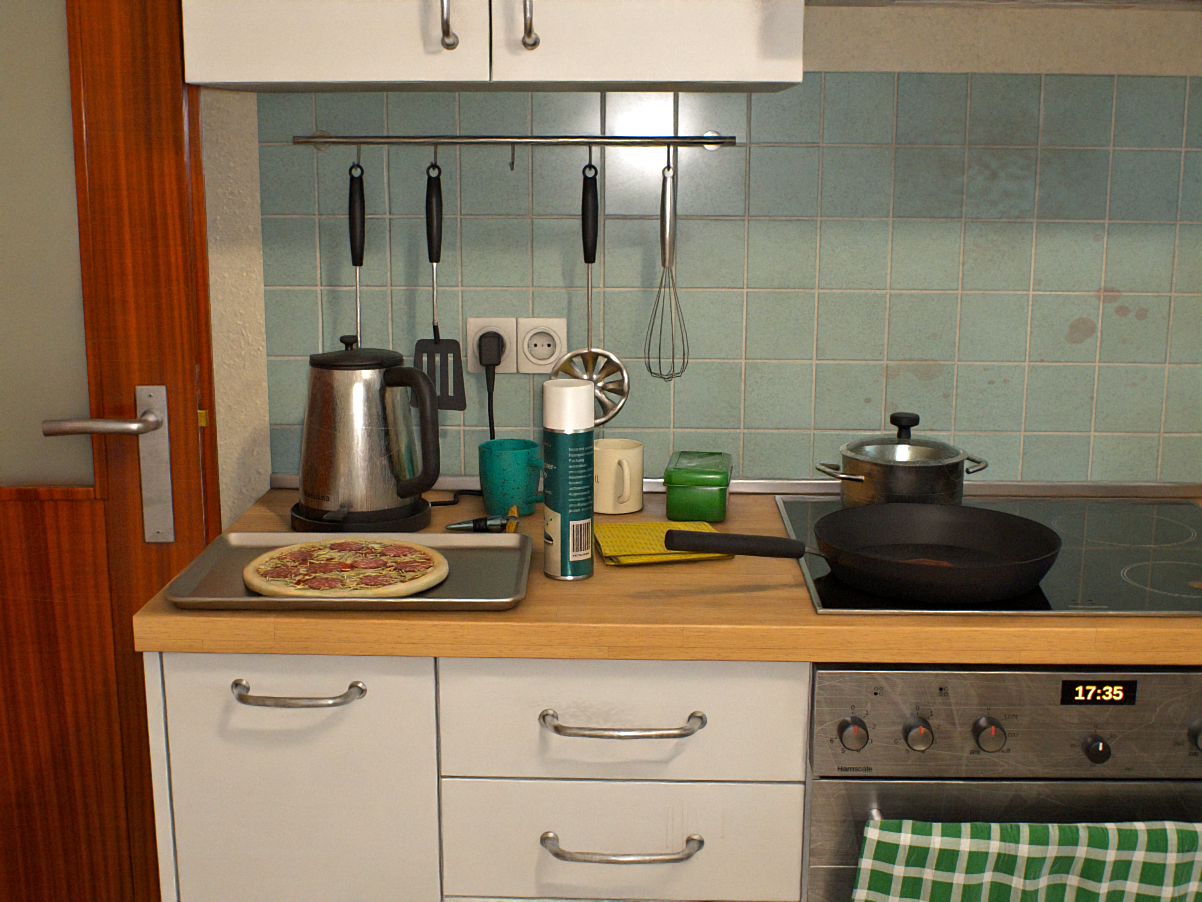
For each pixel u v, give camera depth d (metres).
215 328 2.082
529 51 1.668
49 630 1.943
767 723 1.564
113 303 1.858
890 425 2.079
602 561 1.752
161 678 1.580
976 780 1.551
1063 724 1.531
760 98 1.993
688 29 1.658
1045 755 1.539
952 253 2.027
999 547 1.749
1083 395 2.061
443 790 1.592
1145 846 1.488
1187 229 2.009
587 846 1.600
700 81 1.670
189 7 1.670
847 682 1.529
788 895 1.605
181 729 1.588
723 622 1.530
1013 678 1.522
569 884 1.610
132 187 1.829
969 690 1.526
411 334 2.075
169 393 1.884
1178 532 1.865
